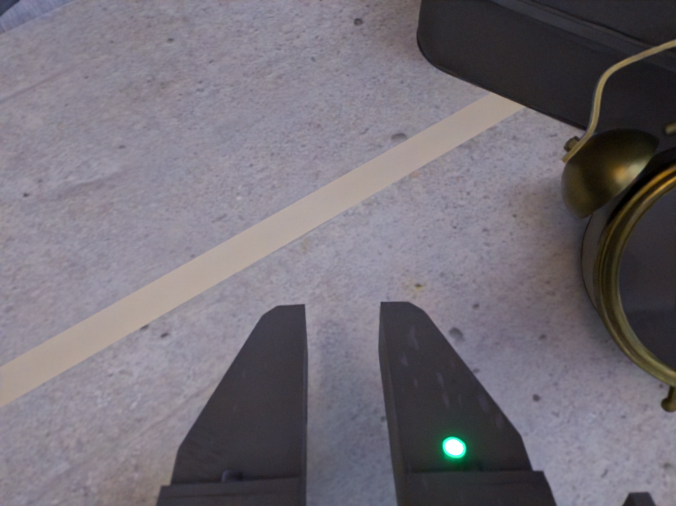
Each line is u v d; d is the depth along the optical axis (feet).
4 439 0.947
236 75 1.219
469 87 1.202
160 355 0.997
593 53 0.988
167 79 1.217
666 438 0.937
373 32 1.259
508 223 1.084
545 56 1.041
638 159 0.804
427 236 1.076
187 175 1.130
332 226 1.085
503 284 1.039
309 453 0.934
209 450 0.502
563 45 1.004
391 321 0.630
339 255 1.063
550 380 0.974
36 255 1.069
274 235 1.079
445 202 1.102
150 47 1.250
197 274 1.051
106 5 1.295
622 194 0.863
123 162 1.142
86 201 1.111
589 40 0.973
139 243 1.076
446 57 1.170
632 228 0.811
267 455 0.496
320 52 1.240
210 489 0.449
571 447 0.933
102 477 0.924
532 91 1.131
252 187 1.118
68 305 1.032
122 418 0.958
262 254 1.065
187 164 1.139
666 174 0.792
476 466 0.465
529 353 0.991
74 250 1.072
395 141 1.154
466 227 1.082
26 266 1.061
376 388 0.972
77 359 0.995
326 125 1.170
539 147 1.145
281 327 0.624
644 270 0.819
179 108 1.189
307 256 1.063
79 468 0.929
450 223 1.085
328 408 0.960
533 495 0.442
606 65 0.994
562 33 0.986
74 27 1.272
